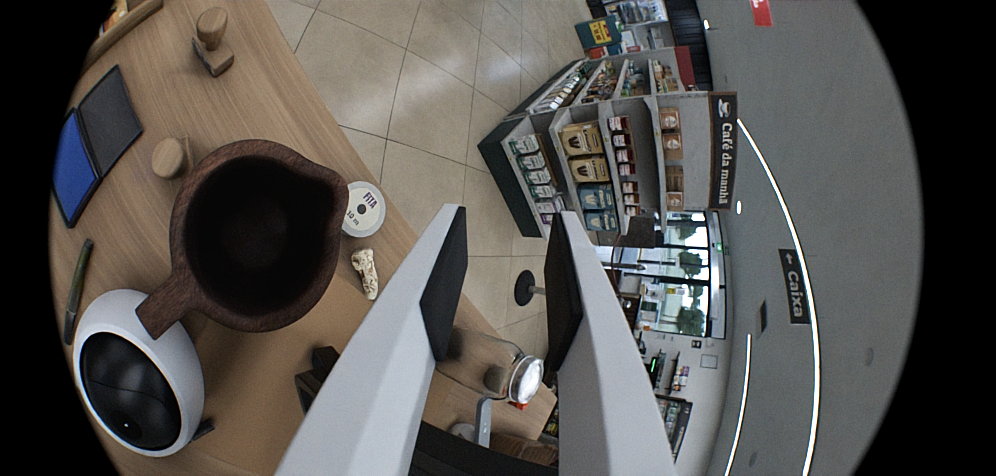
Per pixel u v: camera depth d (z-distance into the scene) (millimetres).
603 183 1641
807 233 1134
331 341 288
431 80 1427
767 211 2139
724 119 1040
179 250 69
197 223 104
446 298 50
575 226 57
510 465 127
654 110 1092
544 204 1856
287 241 237
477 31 1702
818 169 884
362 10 990
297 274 170
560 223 59
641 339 4068
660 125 1145
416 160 1404
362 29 1023
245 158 96
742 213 3311
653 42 4793
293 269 205
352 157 306
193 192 74
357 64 1050
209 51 120
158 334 54
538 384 358
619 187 1516
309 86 245
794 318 893
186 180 70
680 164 1427
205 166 77
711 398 2657
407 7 1200
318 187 139
